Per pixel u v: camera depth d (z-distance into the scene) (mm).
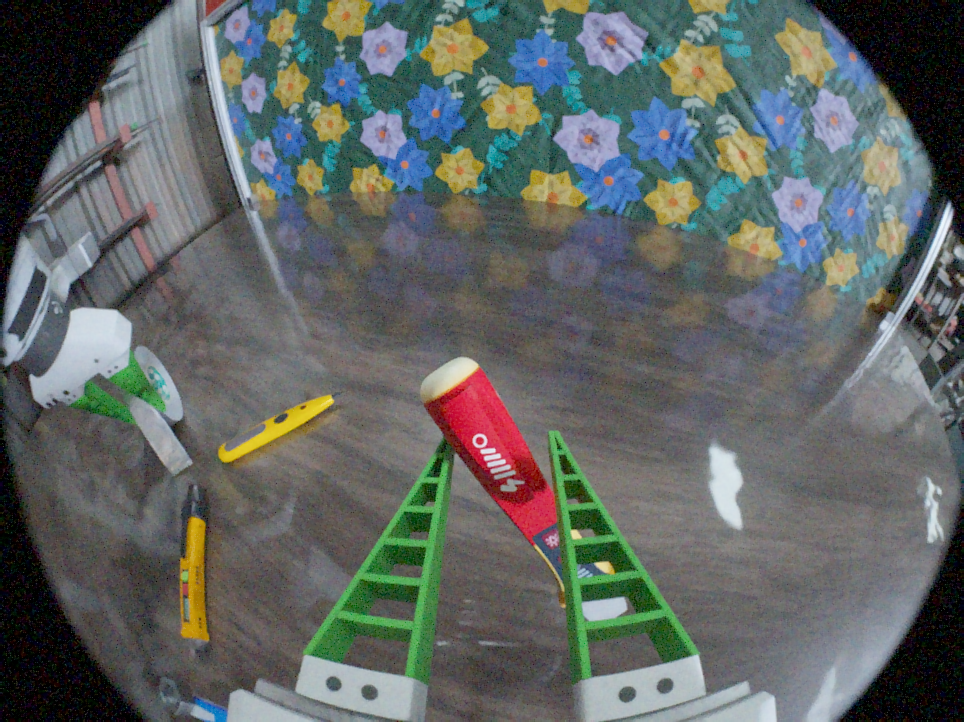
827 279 481
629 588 84
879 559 153
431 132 580
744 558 201
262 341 378
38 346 77
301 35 417
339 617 72
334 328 387
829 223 403
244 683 137
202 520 214
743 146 400
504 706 150
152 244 1003
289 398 318
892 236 318
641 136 470
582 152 533
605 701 51
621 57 372
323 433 291
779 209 447
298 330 388
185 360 363
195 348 378
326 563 215
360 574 85
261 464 267
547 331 374
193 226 1208
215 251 601
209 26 338
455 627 189
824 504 214
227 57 443
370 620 73
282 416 284
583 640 66
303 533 229
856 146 261
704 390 315
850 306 443
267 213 718
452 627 189
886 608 113
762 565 193
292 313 413
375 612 193
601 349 355
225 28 364
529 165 585
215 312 432
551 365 341
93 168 524
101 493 216
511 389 322
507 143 562
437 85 497
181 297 481
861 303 458
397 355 354
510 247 501
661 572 205
